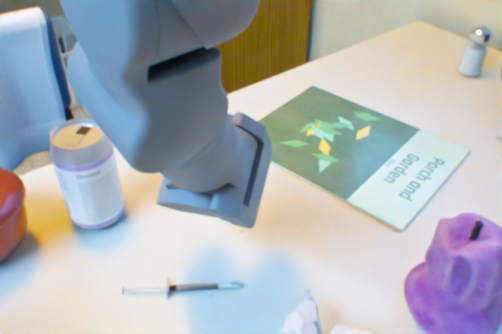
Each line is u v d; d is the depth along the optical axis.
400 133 0.723
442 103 0.798
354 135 0.718
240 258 0.544
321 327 0.478
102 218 0.558
